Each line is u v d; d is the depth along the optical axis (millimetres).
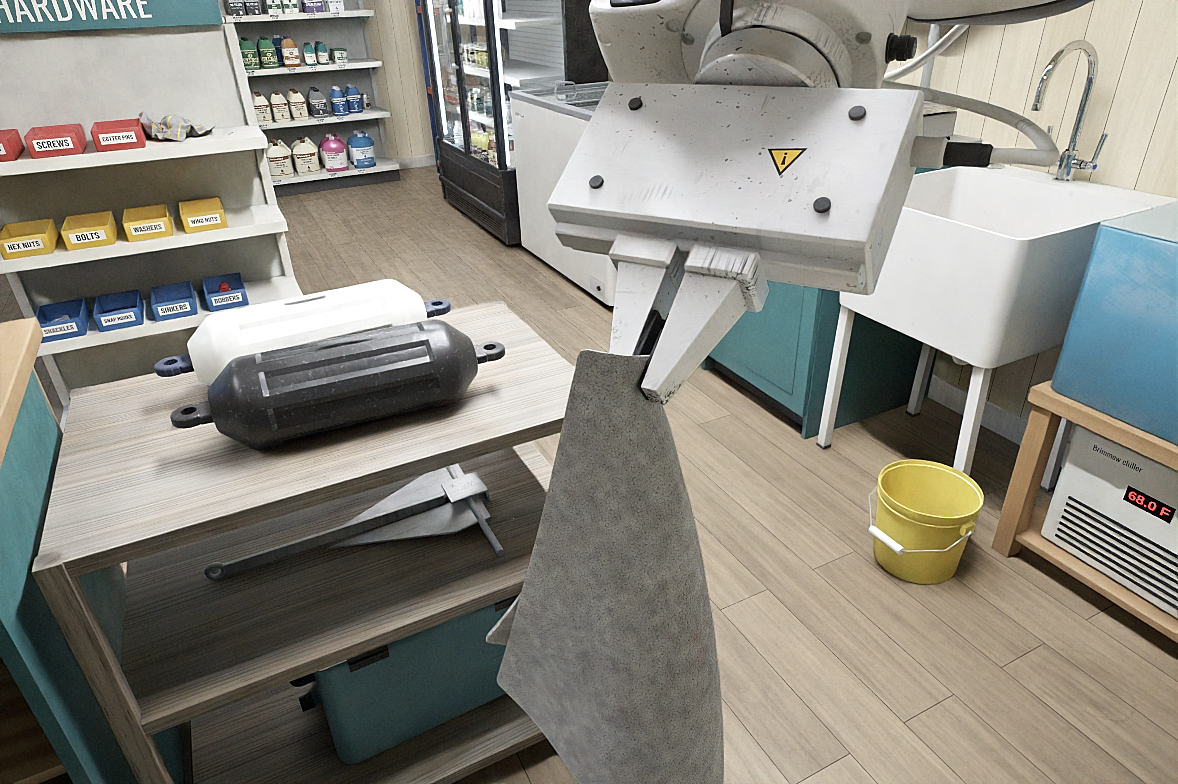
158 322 2463
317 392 1075
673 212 287
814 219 263
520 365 1340
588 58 4156
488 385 1278
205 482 1054
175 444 1144
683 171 295
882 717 1601
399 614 1227
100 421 1213
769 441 2542
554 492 297
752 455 2472
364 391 1103
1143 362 1593
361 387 1098
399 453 1102
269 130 5809
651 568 300
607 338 3303
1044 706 1615
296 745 1474
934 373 2729
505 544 1370
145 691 1112
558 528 305
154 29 2347
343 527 1386
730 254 273
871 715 1606
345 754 1412
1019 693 1644
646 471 287
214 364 1197
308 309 1258
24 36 2218
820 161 273
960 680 1677
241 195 2648
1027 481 1898
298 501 1029
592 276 3594
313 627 1209
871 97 278
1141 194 1944
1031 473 1883
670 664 315
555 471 292
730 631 1819
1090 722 1579
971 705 1621
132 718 1049
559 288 3851
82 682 1094
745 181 281
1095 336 1669
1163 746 1529
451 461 1116
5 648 898
